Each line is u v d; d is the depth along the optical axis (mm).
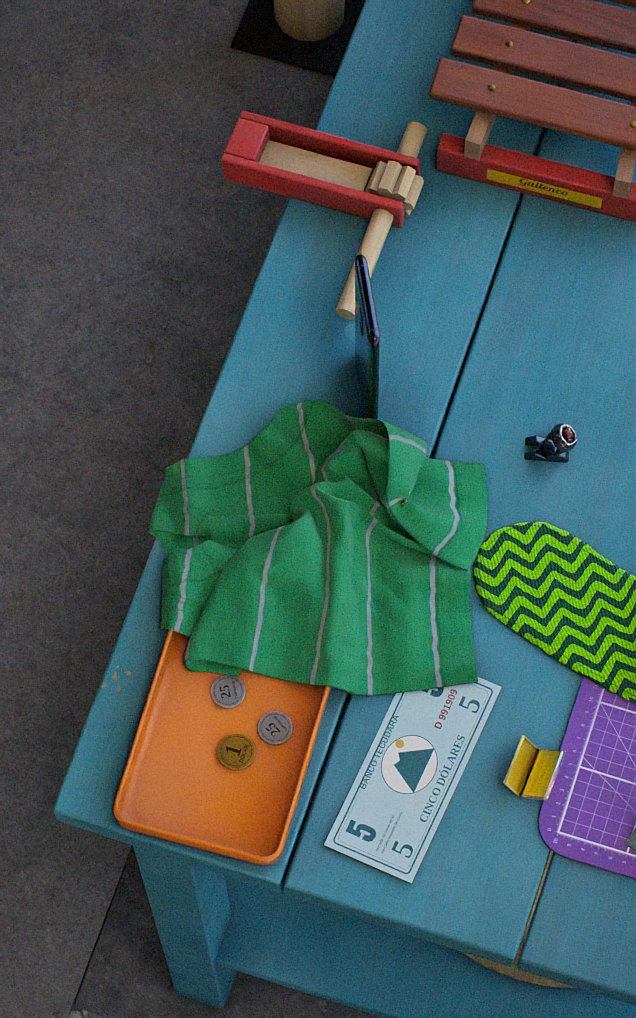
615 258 1998
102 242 2848
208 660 1865
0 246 2849
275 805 1837
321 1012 2527
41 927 2564
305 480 1925
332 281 1995
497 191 2022
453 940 1803
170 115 2907
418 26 2080
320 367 1968
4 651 2674
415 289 1991
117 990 2539
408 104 2053
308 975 2339
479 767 1848
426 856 1824
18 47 2946
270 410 1955
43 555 2712
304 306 1987
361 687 1867
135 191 2872
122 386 2783
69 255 2843
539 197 2019
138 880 2581
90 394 2780
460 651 1877
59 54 2941
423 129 2017
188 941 2290
